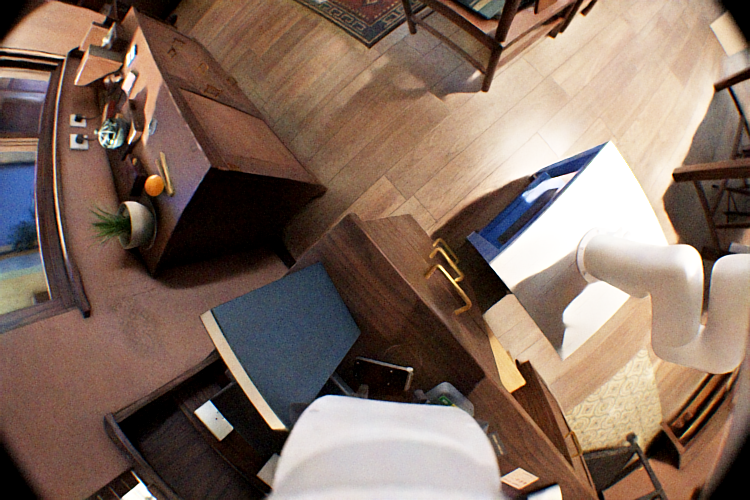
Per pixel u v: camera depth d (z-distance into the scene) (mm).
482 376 371
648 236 409
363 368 402
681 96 636
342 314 388
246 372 195
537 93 947
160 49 657
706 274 710
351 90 1158
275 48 1226
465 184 1091
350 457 54
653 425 849
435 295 484
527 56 926
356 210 1222
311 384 254
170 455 326
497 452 377
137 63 572
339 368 430
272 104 1266
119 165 621
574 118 915
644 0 528
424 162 1123
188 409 417
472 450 81
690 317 160
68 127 489
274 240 1253
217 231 770
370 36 1091
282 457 76
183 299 675
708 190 658
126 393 351
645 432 871
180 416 420
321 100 1199
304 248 1310
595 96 860
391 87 1112
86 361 305
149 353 473
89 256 449
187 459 350
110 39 535
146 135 562
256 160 767
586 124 901
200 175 509
